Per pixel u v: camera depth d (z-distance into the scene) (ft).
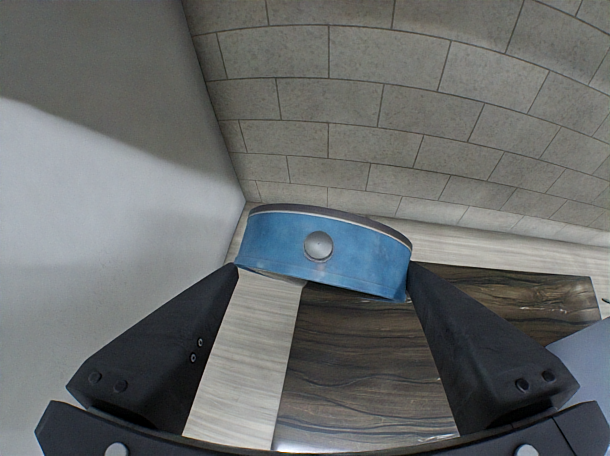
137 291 0.859
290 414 1.126
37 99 0.377
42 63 0.358
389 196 1.615
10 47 0.267
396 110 1.096
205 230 1.385
